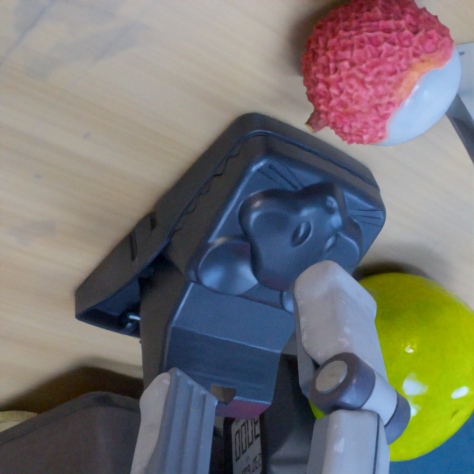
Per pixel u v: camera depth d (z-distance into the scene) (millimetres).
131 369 278
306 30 165
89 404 250
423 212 230
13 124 172
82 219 205
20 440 262
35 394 283
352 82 143
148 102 175
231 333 201
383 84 141
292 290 159
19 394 281
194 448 162
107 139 182
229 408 204
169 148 189
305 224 182
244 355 205
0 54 155
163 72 168
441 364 214
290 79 177
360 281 243
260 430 253
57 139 179
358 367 121
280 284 191
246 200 177
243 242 182
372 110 145
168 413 163
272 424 249
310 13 161
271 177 177
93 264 222
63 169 187
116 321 240
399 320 218
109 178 193
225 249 182
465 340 220
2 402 284
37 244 210
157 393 170
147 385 190
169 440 157
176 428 161
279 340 211
